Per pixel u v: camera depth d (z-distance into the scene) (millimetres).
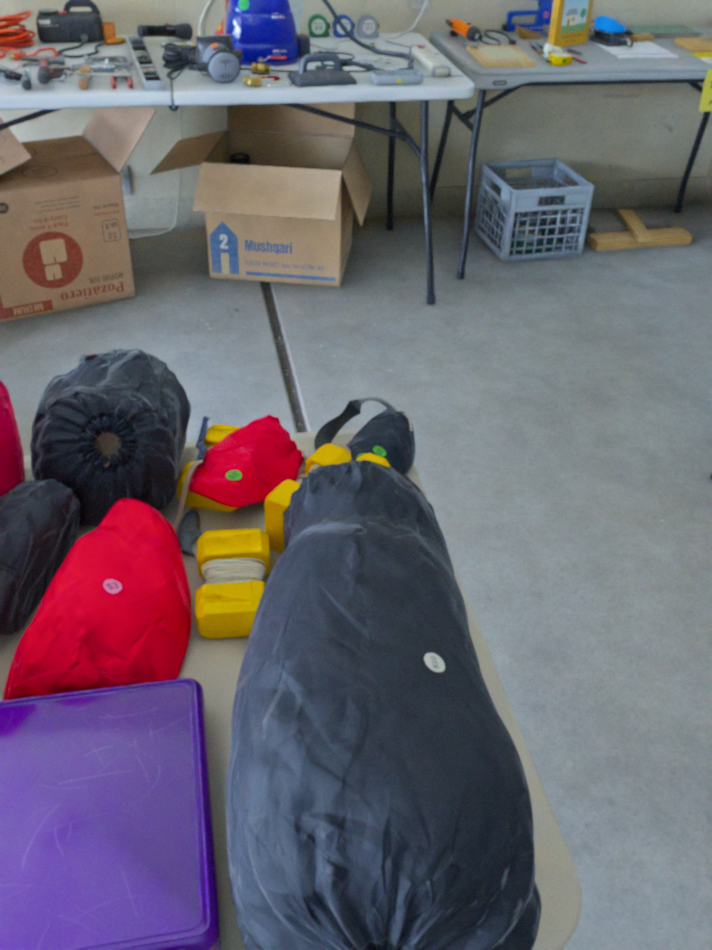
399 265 3518
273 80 2781
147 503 1080
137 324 3081
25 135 3444
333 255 3280
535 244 3556
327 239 3247
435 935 594
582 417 2698
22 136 3444
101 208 3012
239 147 3484
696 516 2341
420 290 3348
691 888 1544
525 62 2994
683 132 3922
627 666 1932
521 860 620
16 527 926
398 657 676
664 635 2007
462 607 792
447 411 2704
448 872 585
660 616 2053
